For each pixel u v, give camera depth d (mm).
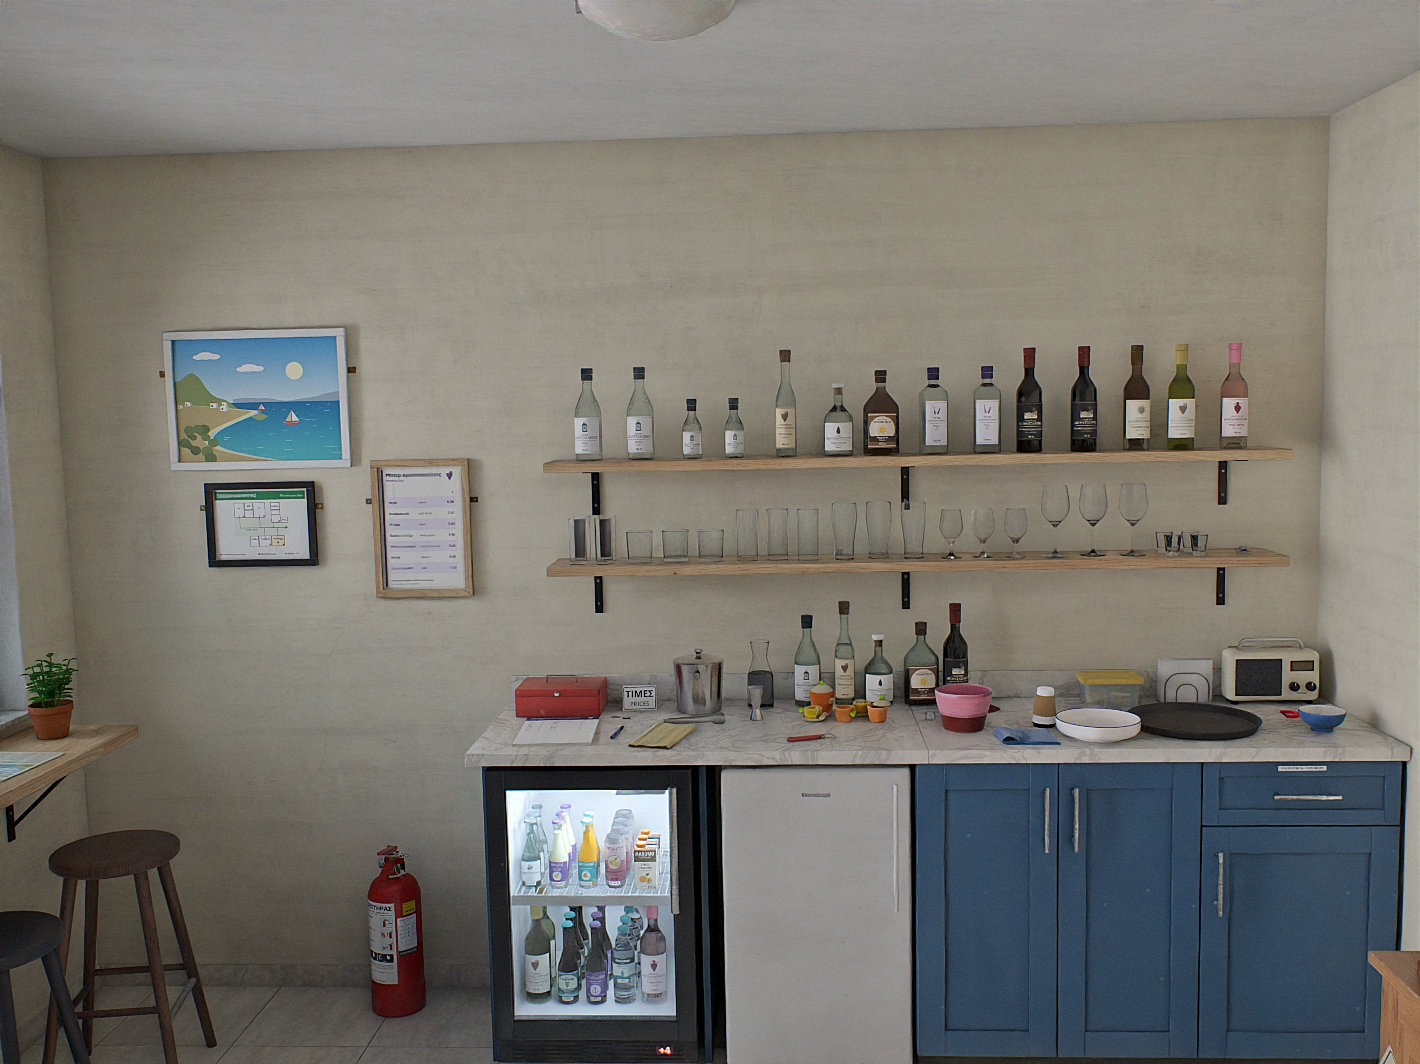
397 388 4056
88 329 4089
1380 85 3450
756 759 3477
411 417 4062
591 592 4088
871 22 2764
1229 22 2823
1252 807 3448
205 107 3411
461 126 3713
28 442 3951
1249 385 3918
